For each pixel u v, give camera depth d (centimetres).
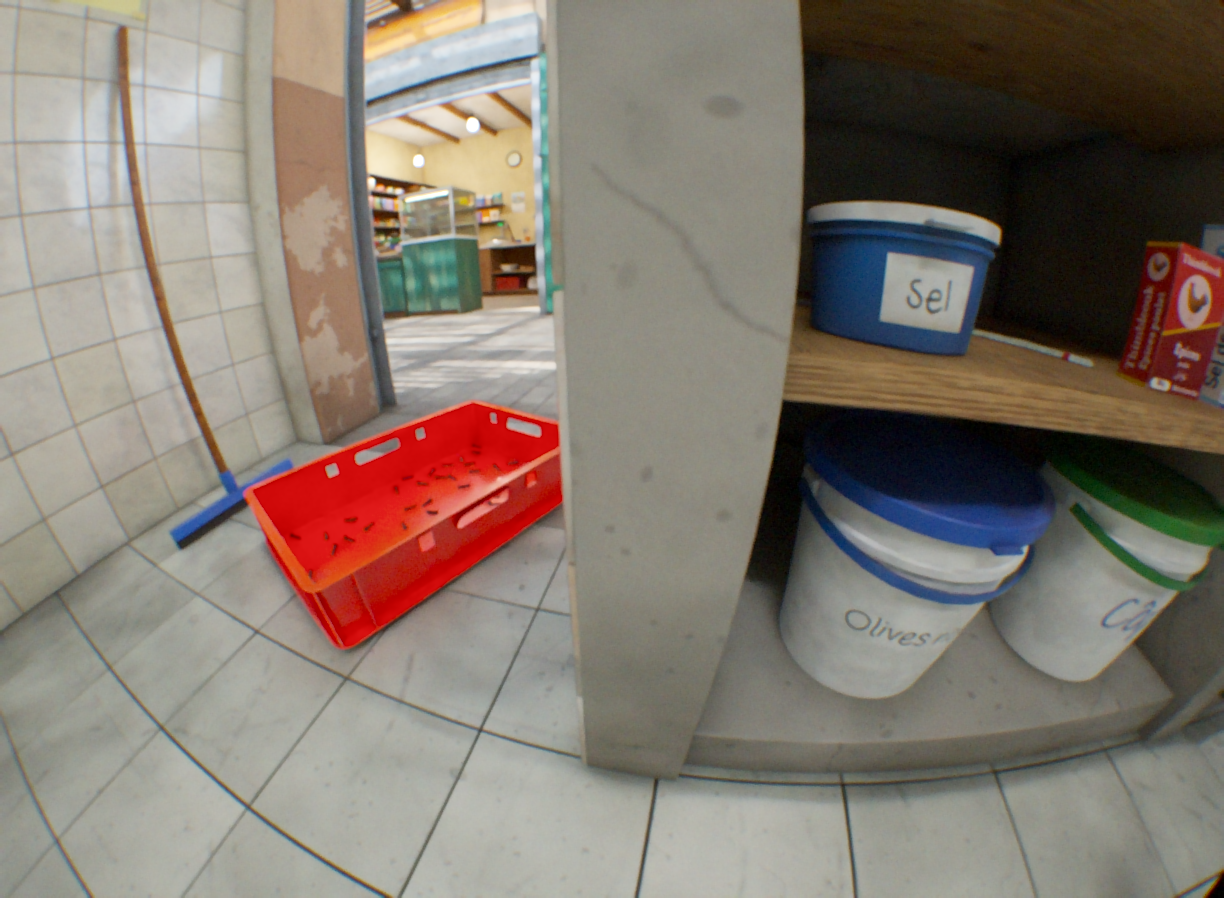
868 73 38.1
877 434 34.0
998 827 19.7
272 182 78.8
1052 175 40.0
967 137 47.9
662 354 16.3
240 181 77.7
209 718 32.9
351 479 79.4
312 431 109.7
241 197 79.5
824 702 32.0
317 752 32.8
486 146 597.0
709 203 13.4
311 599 46.1
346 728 36.3
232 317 85.6
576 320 16.6
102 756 22.9
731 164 12.6
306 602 52.1
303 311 96.0
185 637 43.0
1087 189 33.3
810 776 31.0
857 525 27.0
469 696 42.3
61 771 18.5
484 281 649.3
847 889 20.0
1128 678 21.6
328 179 93.9
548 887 23.4
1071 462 25.8
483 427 104.1
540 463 71.6
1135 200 25.0
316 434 109.7
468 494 84.4
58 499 45.2
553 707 41.4
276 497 66.1
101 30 29.1
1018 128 37.4
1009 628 32.5
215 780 26.8
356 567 45.4
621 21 11.0
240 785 26.9
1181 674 16.6
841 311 19.8
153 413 67.0
